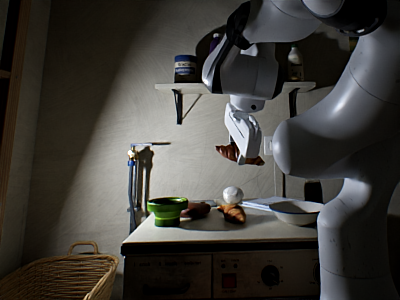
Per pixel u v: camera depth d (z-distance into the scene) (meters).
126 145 1.478
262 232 0.873
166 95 1.531
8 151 0.816
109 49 1.572
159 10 1.621
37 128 1.484
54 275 1.358
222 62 0.652
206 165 1.468
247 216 1.051
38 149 1.464
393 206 1.451
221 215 1.071
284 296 0.803
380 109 0.424
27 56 1.421
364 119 0.447
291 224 0.934
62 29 1.587
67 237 1.390
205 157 1.475
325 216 0.545
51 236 1.389
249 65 0.700
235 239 0.819
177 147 1.481
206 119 1.512
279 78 0.707
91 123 1.495
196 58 1.452
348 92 0.452
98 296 1.049
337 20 0.362
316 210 0.997
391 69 0.384
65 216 1.407
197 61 1.570
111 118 1.502
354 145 0.482
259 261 0.813
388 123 0.439
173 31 1.600
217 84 0.692
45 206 1.414
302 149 0.524
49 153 1.461
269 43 0.781
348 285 0.495
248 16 0.560
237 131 0.842
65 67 1.547
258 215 1.062
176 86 1.340
